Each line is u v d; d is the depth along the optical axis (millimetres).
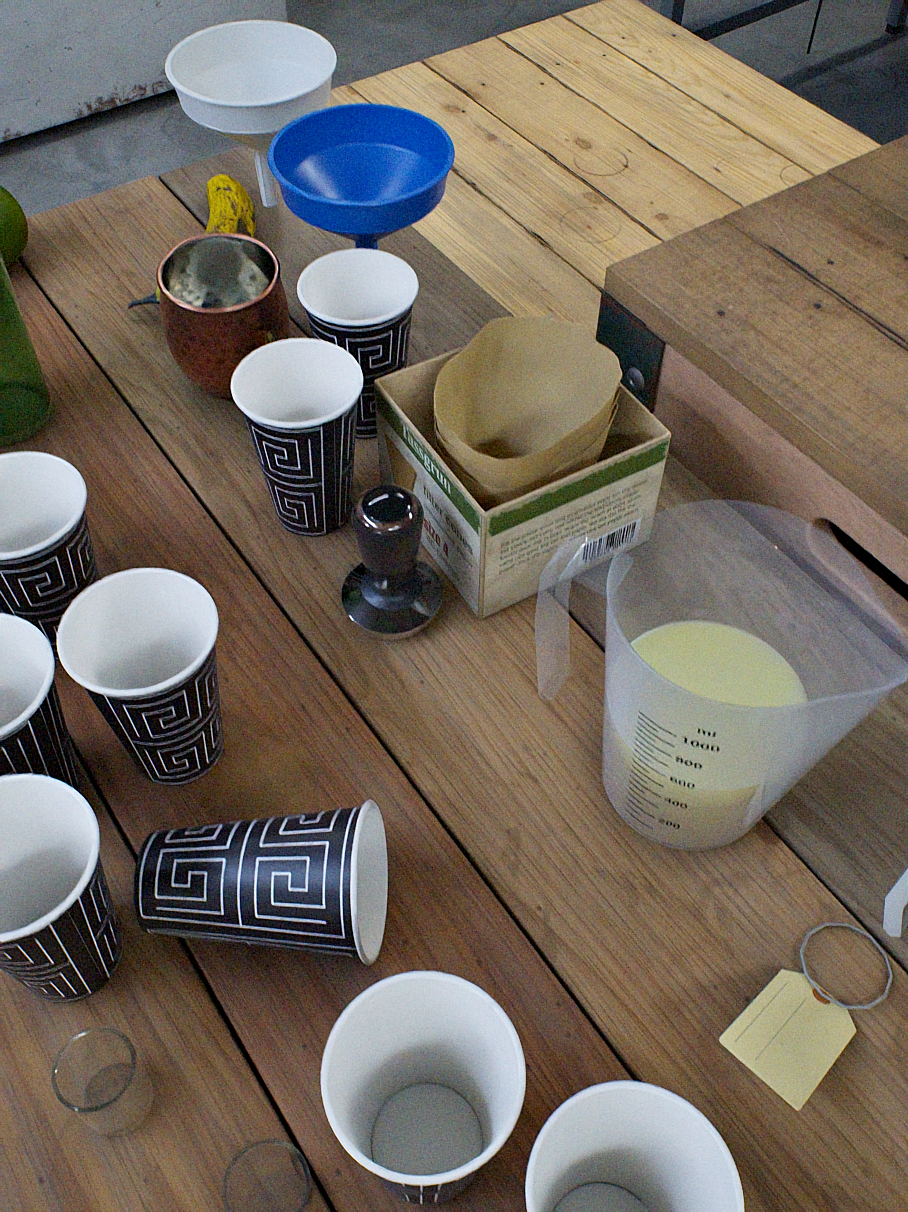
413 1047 519
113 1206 522
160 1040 568
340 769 664
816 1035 554
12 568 624
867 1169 534
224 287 860
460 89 1604
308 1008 578
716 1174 441
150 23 2497
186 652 647
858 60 2816
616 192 1448
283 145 822
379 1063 513
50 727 582
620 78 1626
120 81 2543
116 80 2536
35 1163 533
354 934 543
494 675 705
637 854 632
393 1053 516
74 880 591
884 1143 541
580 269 1348
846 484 749
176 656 651
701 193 1449
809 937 603
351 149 860
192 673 573
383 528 656
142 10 2468
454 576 739
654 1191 502
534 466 687
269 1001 580
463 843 636
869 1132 544
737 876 624
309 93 862
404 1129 536
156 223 997
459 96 1592
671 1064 563
